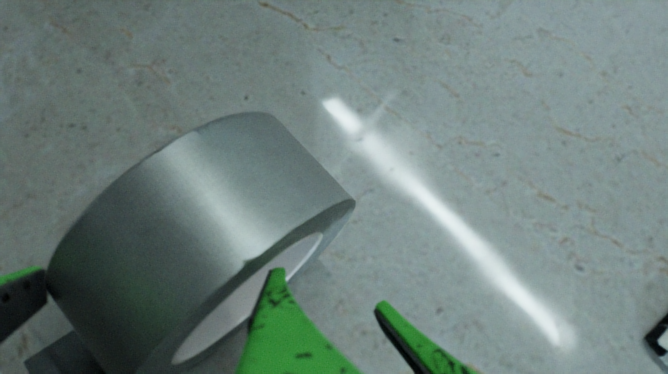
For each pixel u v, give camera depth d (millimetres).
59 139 230
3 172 224
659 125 243
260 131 146
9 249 213
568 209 228
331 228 173
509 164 234
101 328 127
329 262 216
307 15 256
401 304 211
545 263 219
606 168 235
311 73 246
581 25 260
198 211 123
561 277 217
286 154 145
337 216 162
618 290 216
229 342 204
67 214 219
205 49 248
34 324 204
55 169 225
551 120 242
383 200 226
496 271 217
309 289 212
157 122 235
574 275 218
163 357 133
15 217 218
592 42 257
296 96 241
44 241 215
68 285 130
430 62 250
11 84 238
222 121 140
